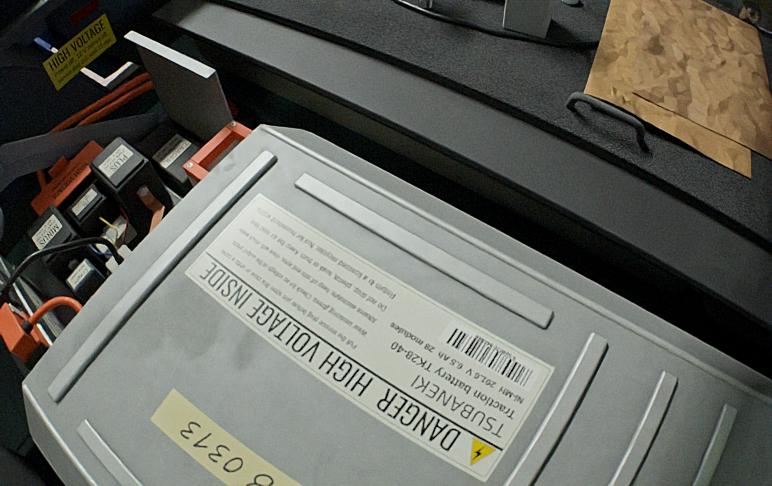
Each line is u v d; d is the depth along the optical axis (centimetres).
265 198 30.8
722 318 37.7
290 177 31.8
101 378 23.6
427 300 26.4
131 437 21.6
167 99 54.5
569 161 38.5
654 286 41.8
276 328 25.7
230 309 26.4
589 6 50.4
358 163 35.7
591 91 40.0
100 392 23.1
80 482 20.6
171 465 20.9
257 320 26.0
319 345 25.1
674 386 22.0
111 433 21.7
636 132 37.1
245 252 28.5
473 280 26.8
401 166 56.4
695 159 36.8
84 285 38.3
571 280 28.9
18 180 49.5
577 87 42.0
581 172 37.8
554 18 48.7
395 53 45.3
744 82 42.1
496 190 46.3
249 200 30.8
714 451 19.2
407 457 21.4
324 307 26.4
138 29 74.4
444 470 21.0
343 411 23.0
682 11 49.9
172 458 21.1
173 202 48.7
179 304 26.6
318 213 30.0
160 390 23.4
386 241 28.7
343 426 22.5
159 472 20.6
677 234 34.0
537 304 25.7
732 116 39.6
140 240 46.1
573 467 20.4
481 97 42.3
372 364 24.4
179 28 53.3
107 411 22.4
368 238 28.9
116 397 23.0
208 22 52.8
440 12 49.3
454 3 50.3
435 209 31.9
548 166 38.3
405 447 21.8
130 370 24.0
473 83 42.5
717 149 37.2
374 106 42.8
